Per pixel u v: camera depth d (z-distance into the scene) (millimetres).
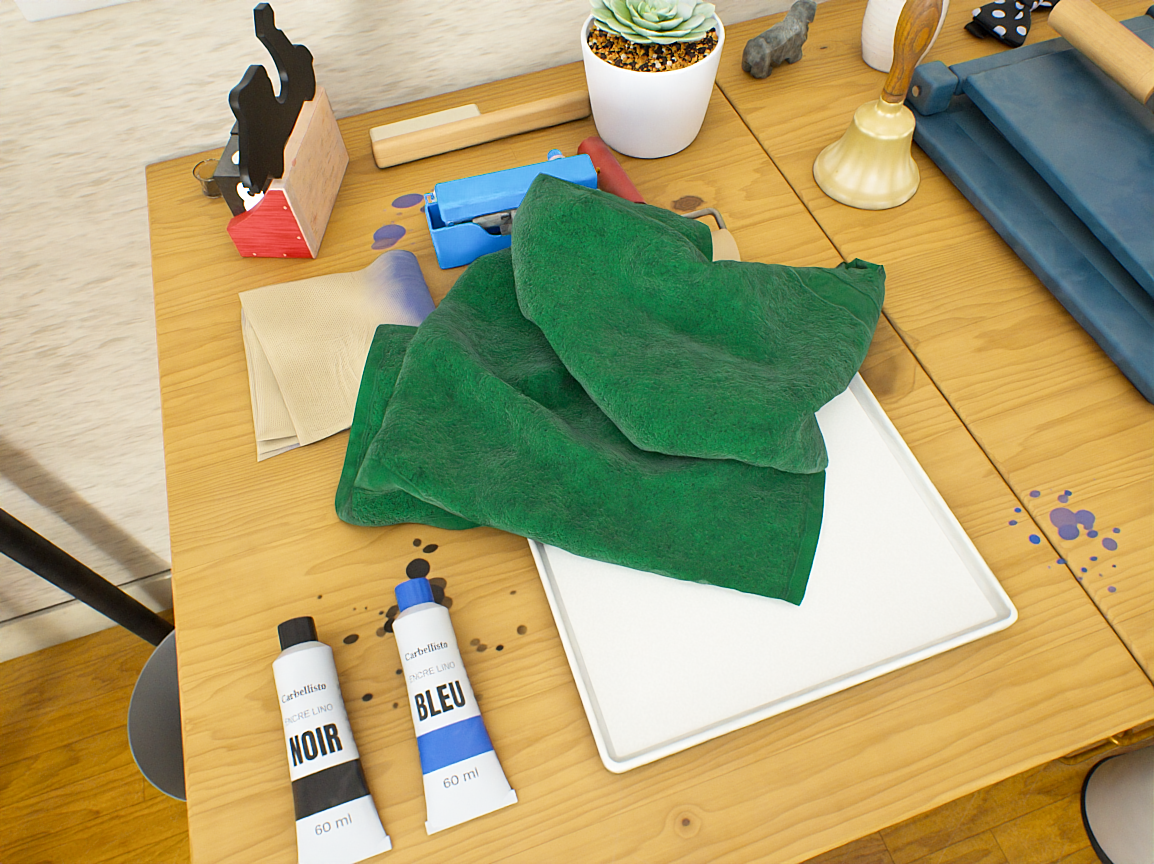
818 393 469
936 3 503
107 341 821
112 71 612
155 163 675
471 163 658
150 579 1202
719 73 709
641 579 454
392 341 517
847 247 590
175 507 496
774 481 475
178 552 479
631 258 507
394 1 638
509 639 442
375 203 637
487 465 472
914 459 479
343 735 401
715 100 689
